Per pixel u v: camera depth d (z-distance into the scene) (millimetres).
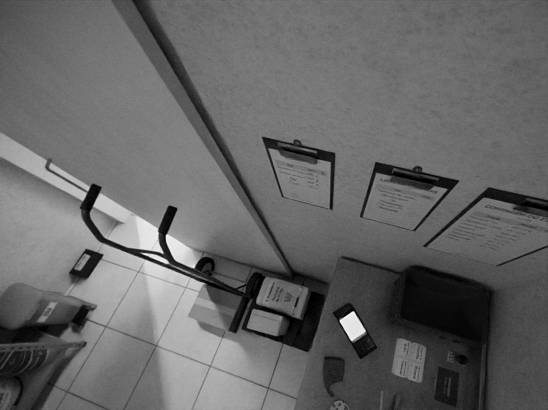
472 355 884
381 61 310
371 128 410
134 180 883
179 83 425
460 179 454
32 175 1515
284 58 345
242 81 402
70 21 344
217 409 1592
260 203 839
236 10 307
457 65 289
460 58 281
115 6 305
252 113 461
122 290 1912
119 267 1986
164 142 571
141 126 538
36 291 1538
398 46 289
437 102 336
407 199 555
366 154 469
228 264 1966
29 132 768
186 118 464
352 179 555
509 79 286
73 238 1869
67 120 617
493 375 808
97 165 856
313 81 363
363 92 355
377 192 566
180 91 432
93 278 1957
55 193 1685
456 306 965
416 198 542
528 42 251
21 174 1495
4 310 1483
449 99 327
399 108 361
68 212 1790
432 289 981
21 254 1597
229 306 1732
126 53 366
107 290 1916
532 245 571
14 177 1469
